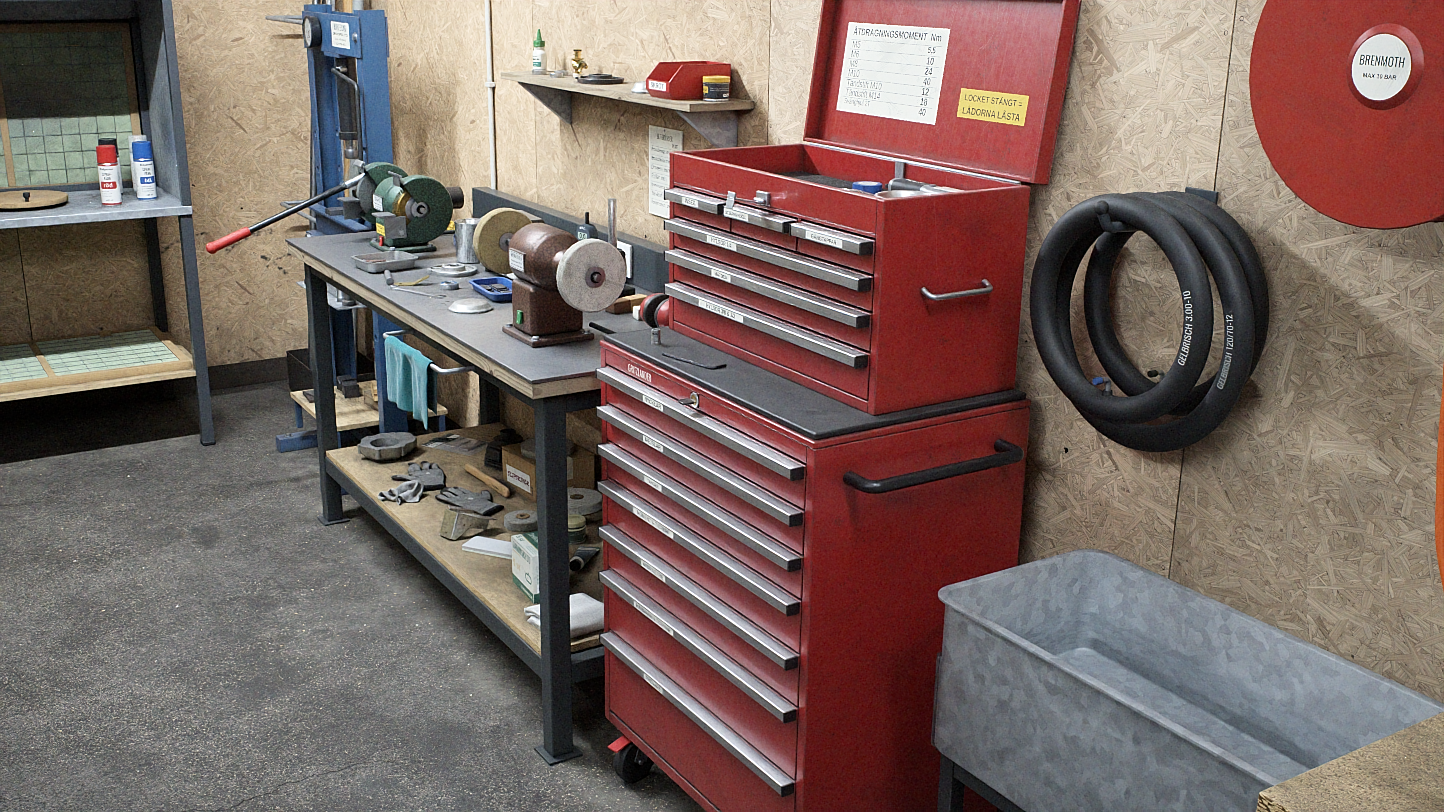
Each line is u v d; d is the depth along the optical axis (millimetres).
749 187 2506
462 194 4494
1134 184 2267
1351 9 1707
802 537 2278
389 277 3589
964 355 2368
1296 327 2053
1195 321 1978
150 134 5170
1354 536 2023
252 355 5778
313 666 3509
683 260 2692
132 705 3316
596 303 2914
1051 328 2233
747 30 3126
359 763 3089
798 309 2433
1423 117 1651
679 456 2534
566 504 2953
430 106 4793
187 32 5328
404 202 3865
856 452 2257
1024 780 2100
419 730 3224
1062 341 2246
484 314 3313
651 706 2837
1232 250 2008
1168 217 2009
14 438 5132
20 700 3332
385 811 2916
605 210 3826
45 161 5023
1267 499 2140
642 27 3512
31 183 5018
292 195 5694
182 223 4834
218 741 3169
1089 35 2300
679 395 2550
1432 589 1933
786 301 2418
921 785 2548
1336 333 1999
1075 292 2411
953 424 2355
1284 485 2111
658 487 2619
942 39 2570
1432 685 1954
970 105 2512
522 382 2847
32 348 5149
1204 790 1806
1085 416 2264
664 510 2665
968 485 2411
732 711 2559
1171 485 2295
